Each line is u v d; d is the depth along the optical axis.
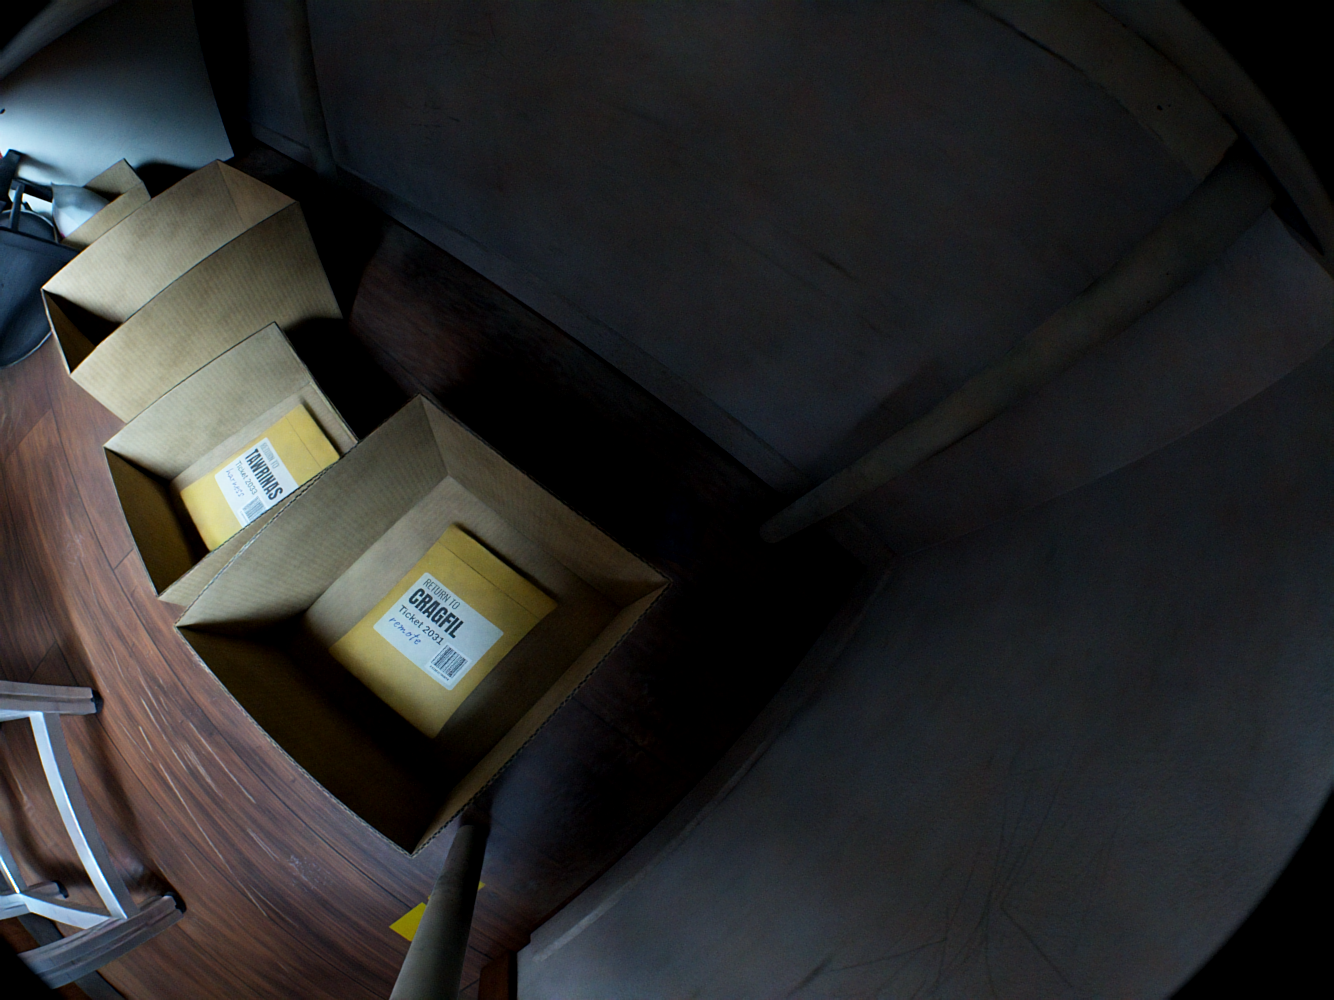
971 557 0.471
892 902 0.195
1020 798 0.190
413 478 0.565
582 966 0.324
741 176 0.386
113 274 0.481
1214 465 0.190
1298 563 0.086
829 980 0.163
